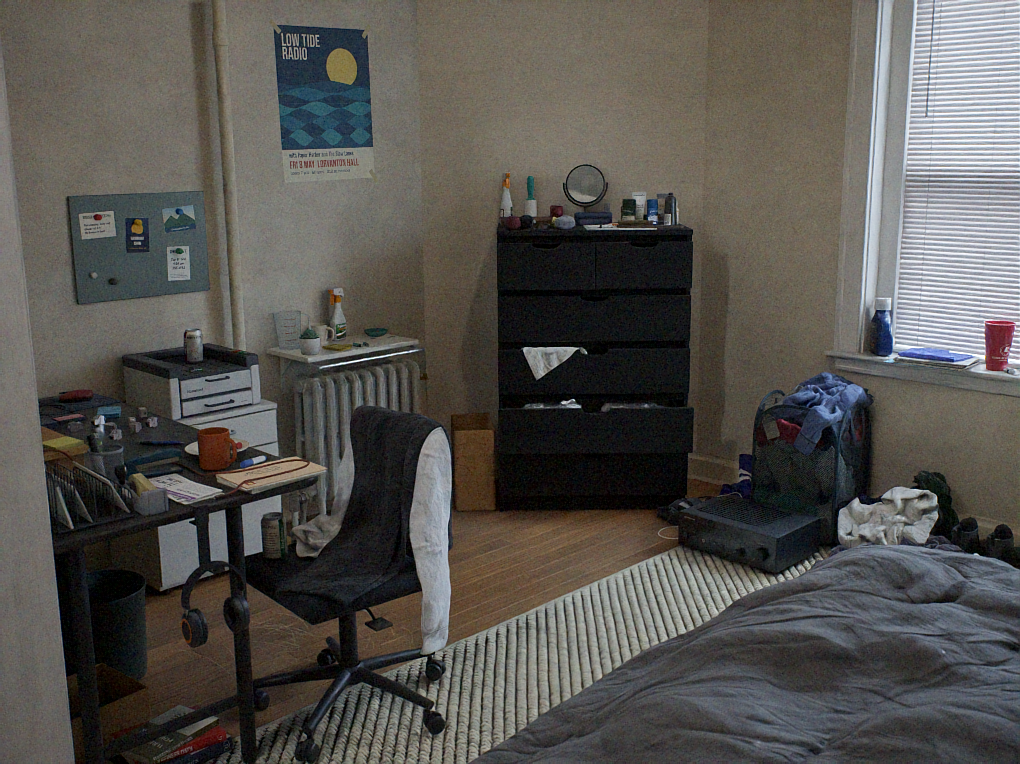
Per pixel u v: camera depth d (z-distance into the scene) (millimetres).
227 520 2658
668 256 4438
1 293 2115
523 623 3602
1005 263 4119
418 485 2883
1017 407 4067
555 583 3935
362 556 2882
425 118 4839
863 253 4385
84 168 3815
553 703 3087
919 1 4195
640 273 4452
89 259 3862
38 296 3766
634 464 4612
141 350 4063
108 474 2623
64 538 2317
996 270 4144
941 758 1553
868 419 4401
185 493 2583
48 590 2268
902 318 4439
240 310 4236
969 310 4241
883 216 4416
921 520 3941
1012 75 3995
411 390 5034
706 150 4863
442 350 5059
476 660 3362
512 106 4829
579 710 2079
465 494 4703
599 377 4544
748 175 4730
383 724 2980
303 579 2798
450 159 4877
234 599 2563
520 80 4805
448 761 2801
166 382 3736
